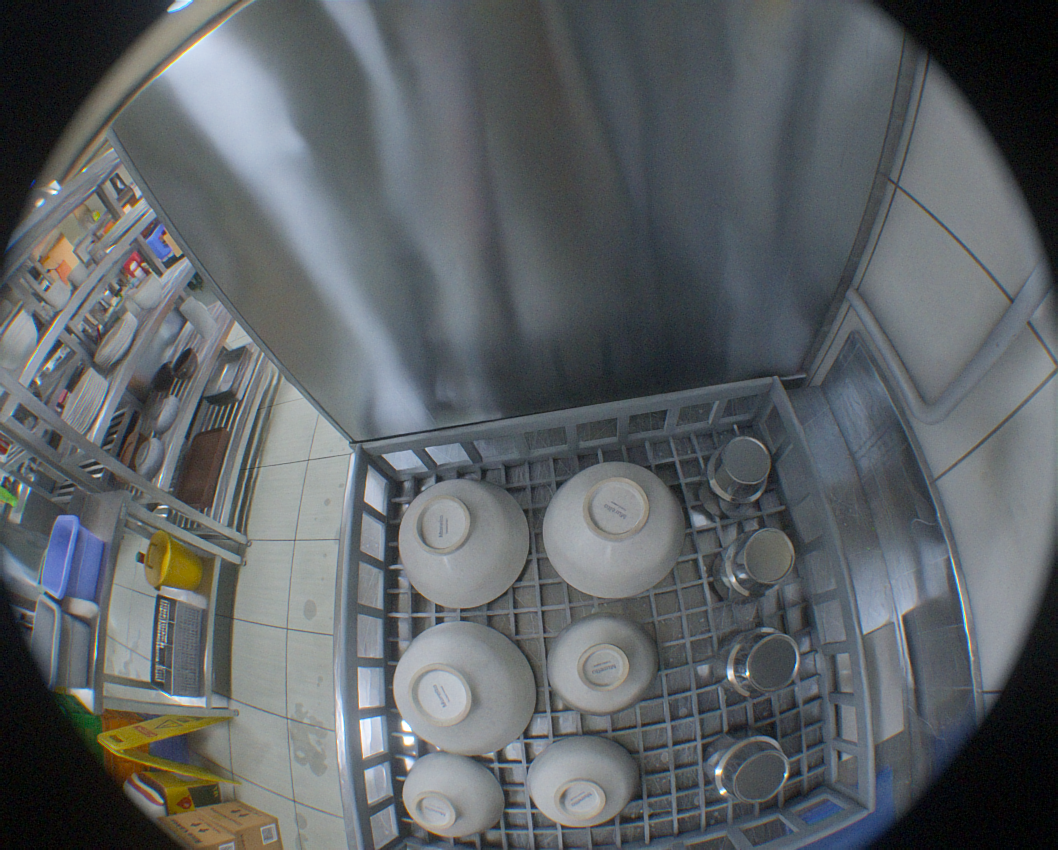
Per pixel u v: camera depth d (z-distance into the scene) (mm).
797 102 183
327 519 1509
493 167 254
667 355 448
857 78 145
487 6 145
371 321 374
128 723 686
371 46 157
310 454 1711
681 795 253
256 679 1141
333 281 325
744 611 353
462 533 389
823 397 464
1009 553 138
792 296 365
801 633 320
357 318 368
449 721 281
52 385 909
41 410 522
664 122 220
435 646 340
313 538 1471
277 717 1046
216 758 907
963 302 186
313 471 1655
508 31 162
